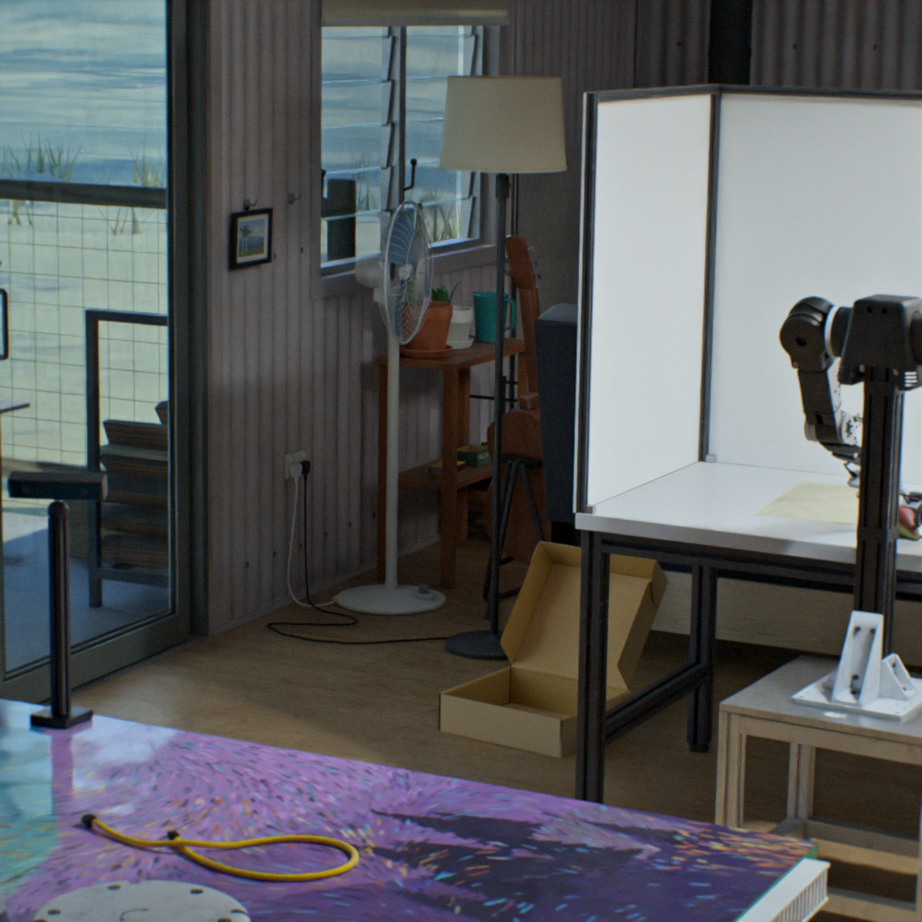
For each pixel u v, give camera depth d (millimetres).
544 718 5784
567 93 8648
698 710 5830
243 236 6716
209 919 1714
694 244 5601
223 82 6601
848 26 8849
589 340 5088
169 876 2614
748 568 5009
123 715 6058
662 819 2822
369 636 6840
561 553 6243
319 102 7058
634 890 2596
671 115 5405
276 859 2671
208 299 6640
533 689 6171
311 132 7036
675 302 5535
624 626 6105
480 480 7975
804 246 5568
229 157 6650
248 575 6993
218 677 6407
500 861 2676
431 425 7956
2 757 3009
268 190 6863
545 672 6144
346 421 7408
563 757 5781
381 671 6489
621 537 5133
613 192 5169
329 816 2813
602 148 5096
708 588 5754
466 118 6348
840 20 8861
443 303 7435
